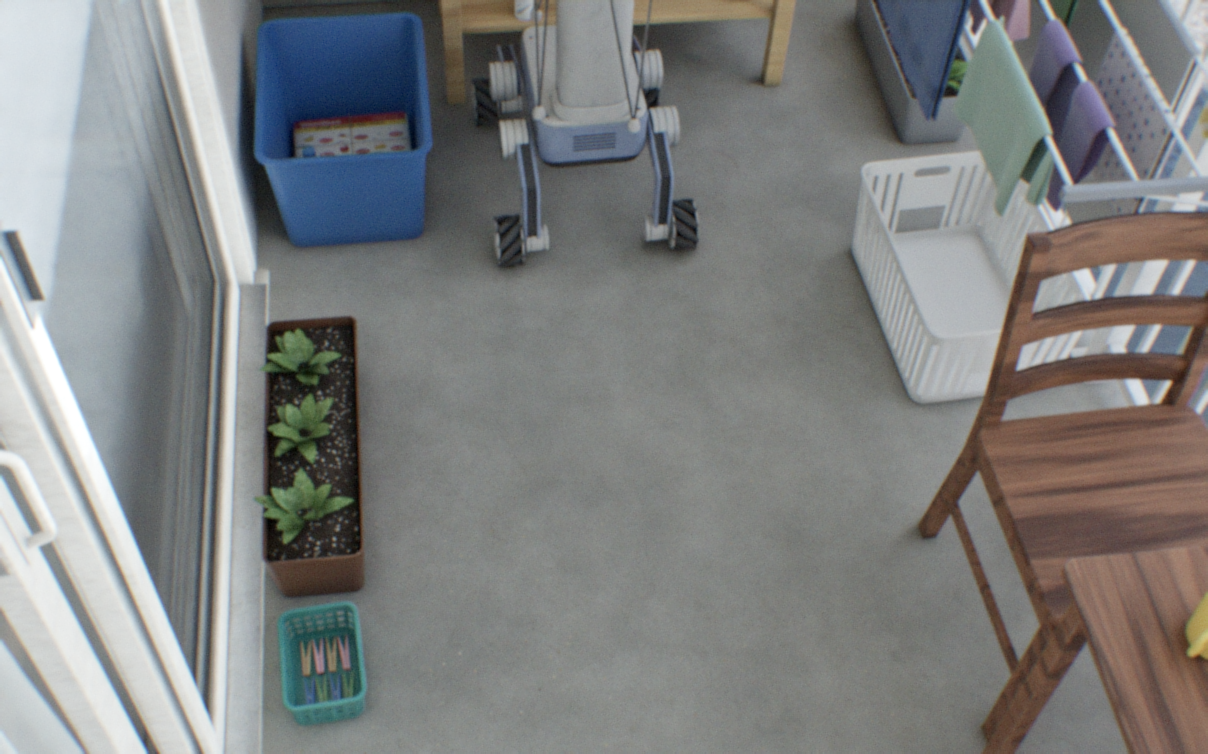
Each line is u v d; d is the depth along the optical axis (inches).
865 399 122.52
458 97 143.59
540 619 108.44
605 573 111.10
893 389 123.29
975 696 105.61
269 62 132.23
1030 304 91.42
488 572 110.83
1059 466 97.34
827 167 140.24
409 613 108.41
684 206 129.64
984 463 99.06
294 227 128.88
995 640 108.54
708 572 111.44
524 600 109.41
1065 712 105.04
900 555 112.95
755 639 107.96
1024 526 94.24
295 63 136.19
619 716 103.75
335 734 102.22
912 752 102.73
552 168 138.94
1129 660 76.88
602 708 104.10
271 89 131.39
